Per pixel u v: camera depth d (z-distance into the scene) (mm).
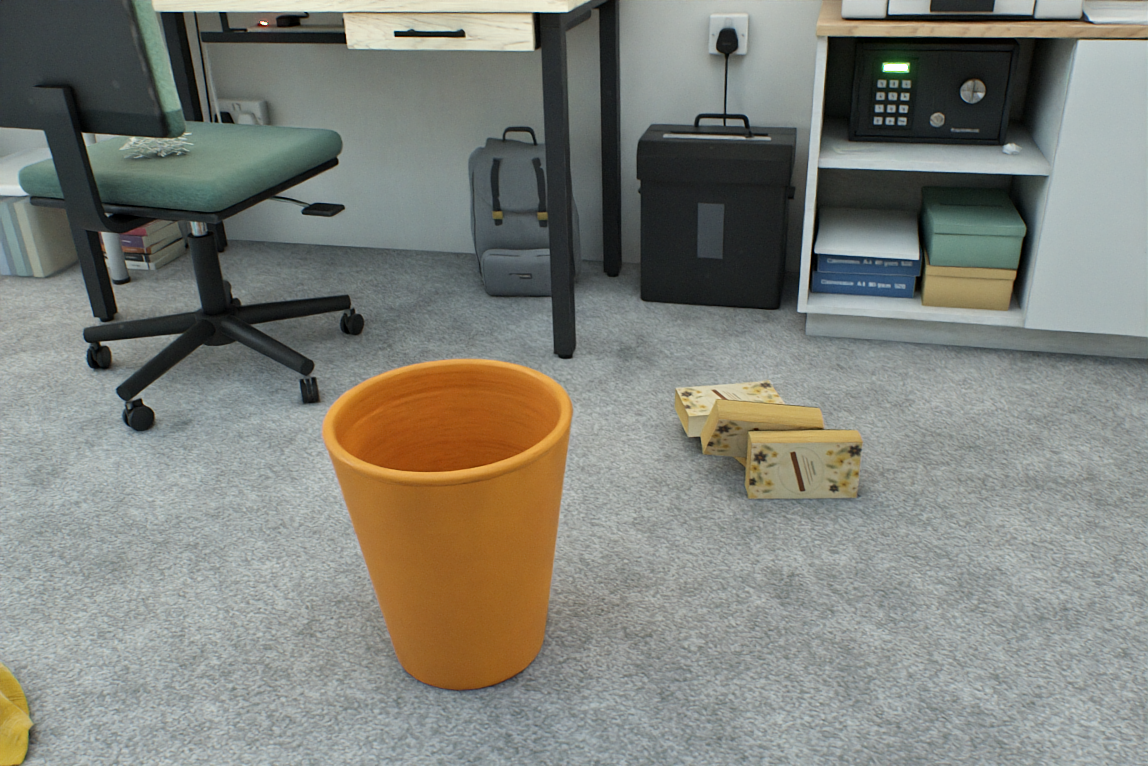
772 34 2351
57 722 1269
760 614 1414
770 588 1464
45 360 2235
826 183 2451
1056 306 2027
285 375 2134
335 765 1195
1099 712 1236
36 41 1633
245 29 2527
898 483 1700
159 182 1764
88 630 1424
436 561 1167
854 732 1218
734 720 1241
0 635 1419
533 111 2567
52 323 2422
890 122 2105
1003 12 1851
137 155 1909
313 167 2008
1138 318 2000
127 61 1594
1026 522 1591
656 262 2385
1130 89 1826
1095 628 1370
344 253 2811
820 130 2028
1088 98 1848
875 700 1264
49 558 1578
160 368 1956
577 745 1212
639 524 1615
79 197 1736
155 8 1986
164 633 1413
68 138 1683
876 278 2180
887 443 1818
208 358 2220
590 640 1376
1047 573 1477
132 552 1586
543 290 2461
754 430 1655
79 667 1357
